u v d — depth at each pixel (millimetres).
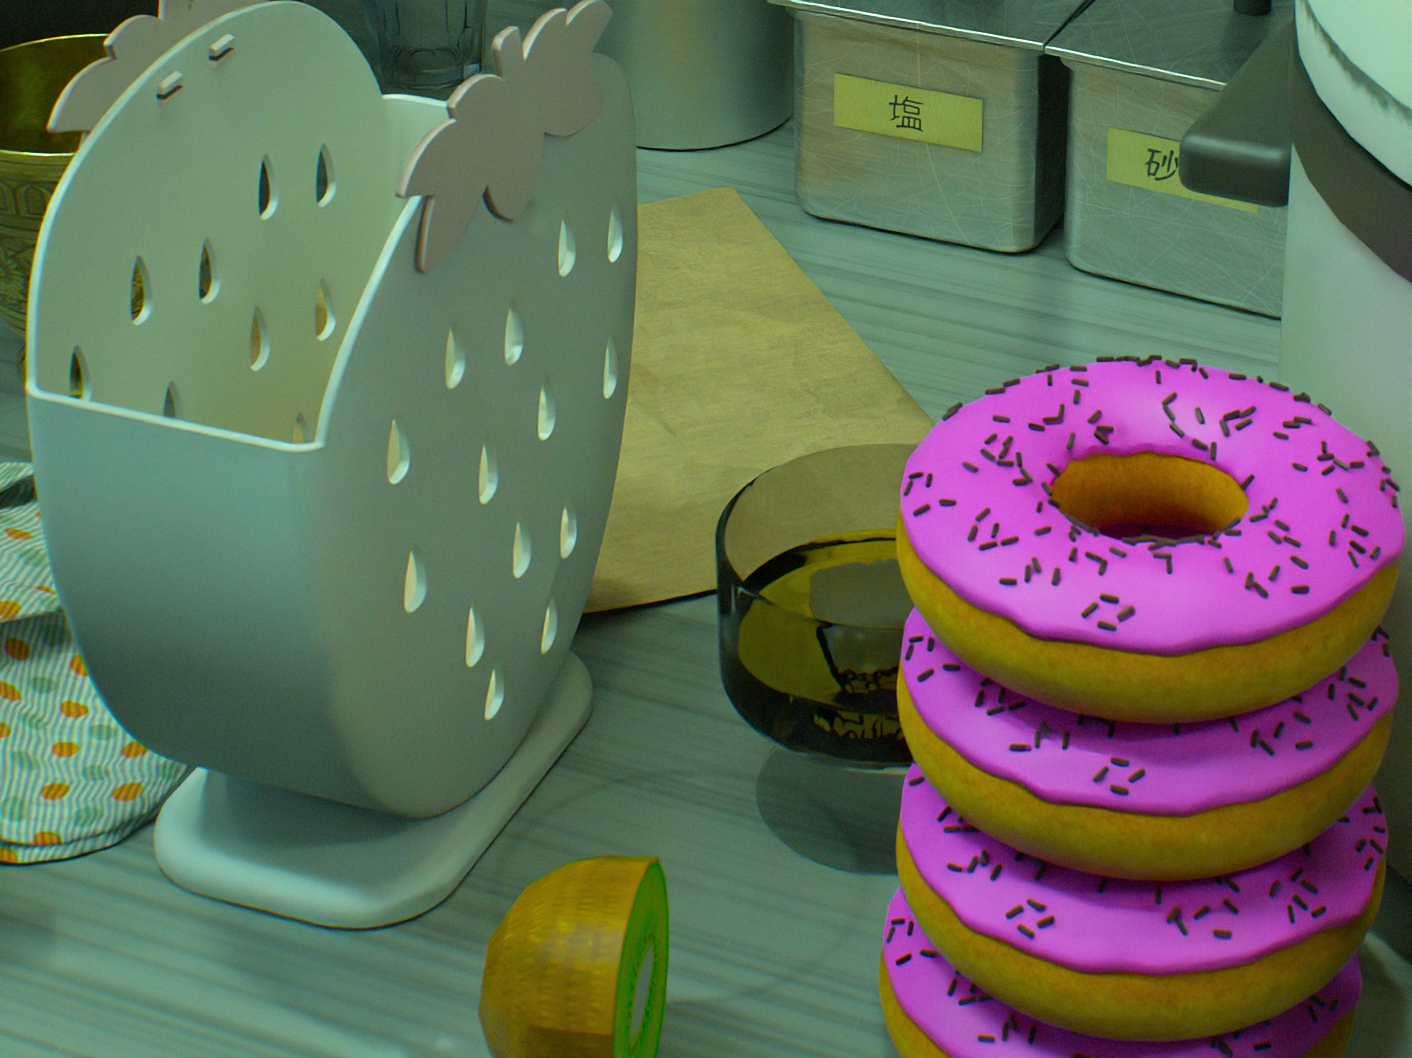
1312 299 799
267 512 741
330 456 737
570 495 851
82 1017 784
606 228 847
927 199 1125
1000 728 715
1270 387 761
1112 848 705
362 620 761
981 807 716
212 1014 786
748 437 1016
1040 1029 737
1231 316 1093
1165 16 1106
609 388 868
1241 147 843
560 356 832
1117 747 707
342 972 800
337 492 742
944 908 731
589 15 813
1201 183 848
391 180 898
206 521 748
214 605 759
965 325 1083
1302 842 719
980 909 723
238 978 797
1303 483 726
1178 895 720
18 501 941
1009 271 1116
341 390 735
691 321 1079
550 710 878
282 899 815
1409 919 826
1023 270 1117
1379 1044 786
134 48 786
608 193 845
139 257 798
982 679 726
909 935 767
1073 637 691
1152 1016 714
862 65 1115
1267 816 708
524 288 807
